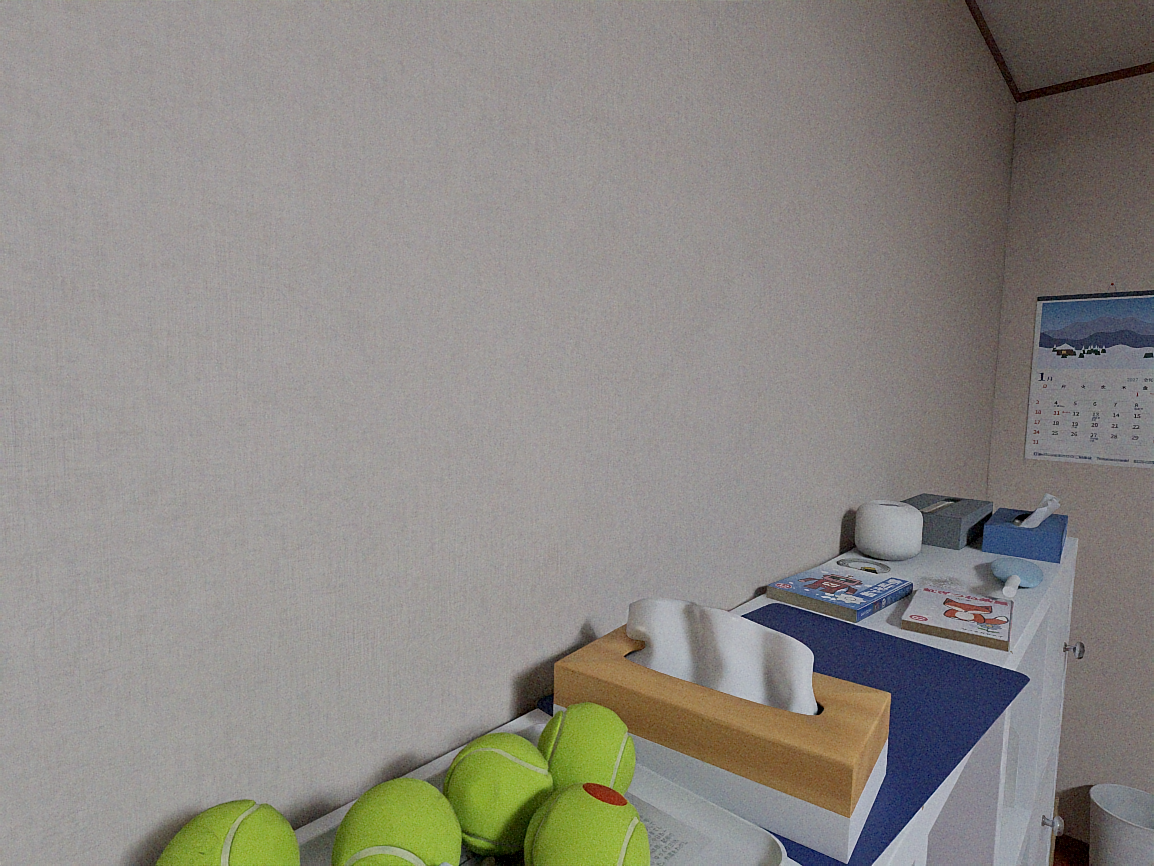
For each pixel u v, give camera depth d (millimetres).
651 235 691
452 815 354
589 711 432
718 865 387
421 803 342
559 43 571
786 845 420
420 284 483
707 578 833
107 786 358
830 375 1089
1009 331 2117
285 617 426
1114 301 1936
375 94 446
